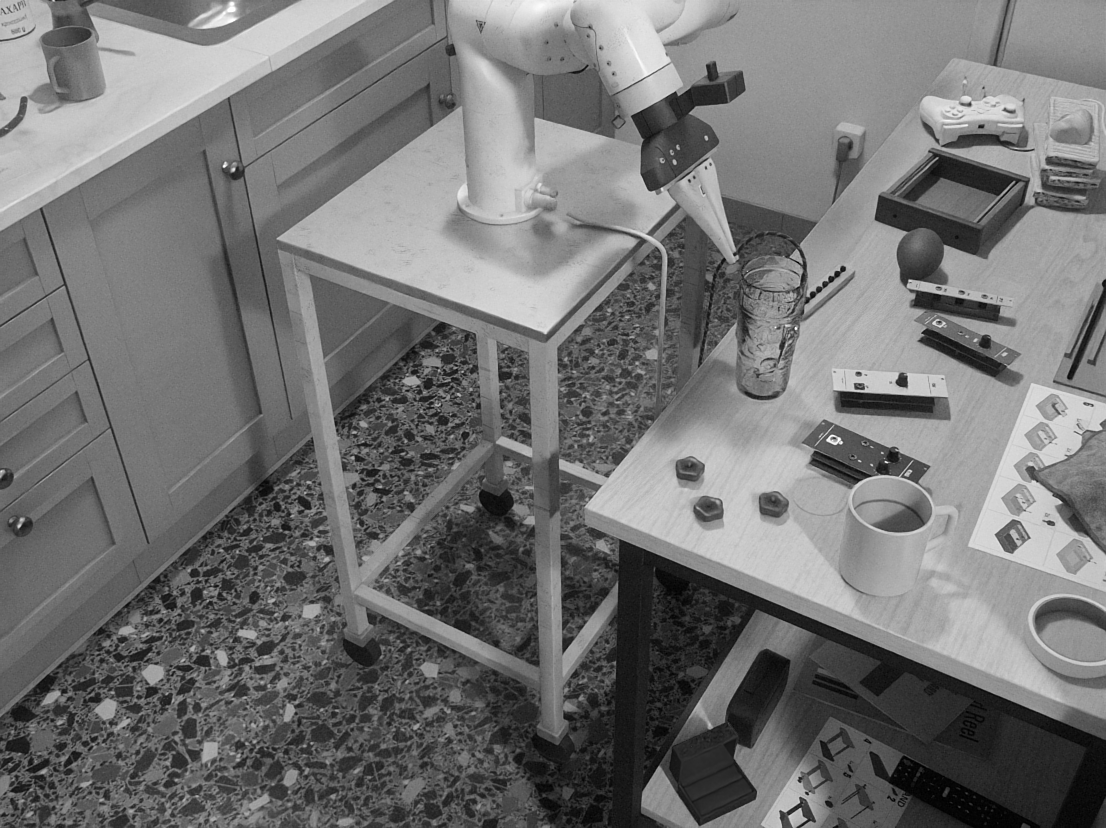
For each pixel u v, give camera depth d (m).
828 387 1.495
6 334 1.862
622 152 1.857
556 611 1.868
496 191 1.696
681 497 1.358
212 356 2.291
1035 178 1.827
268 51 2.133
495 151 1.657
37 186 1.805
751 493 1.361
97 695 2.235
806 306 1.602
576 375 2.896
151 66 2.097
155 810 2.057
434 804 2.057
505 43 1.521
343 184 2.459
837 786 1.725
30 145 1.898
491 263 1.642
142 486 2.230
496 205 1.711
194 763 2.124
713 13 1.545
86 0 2.308
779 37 3.015
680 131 1.379
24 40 2.185
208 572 2.453
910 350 1.546
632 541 1.340
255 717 2.193
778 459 1.401
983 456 1.399
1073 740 1.180
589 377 2.890
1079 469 1.324
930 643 1.202
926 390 1.447
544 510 1.726
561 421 2.775
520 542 2.499
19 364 1.911
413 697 2.219
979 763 1.750
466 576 2.433
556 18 1.504
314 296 2.497
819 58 2.992
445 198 1.767
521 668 2.008
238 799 2.070
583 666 2.264
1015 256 1.697
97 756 2.138
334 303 2.563
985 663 1.183
